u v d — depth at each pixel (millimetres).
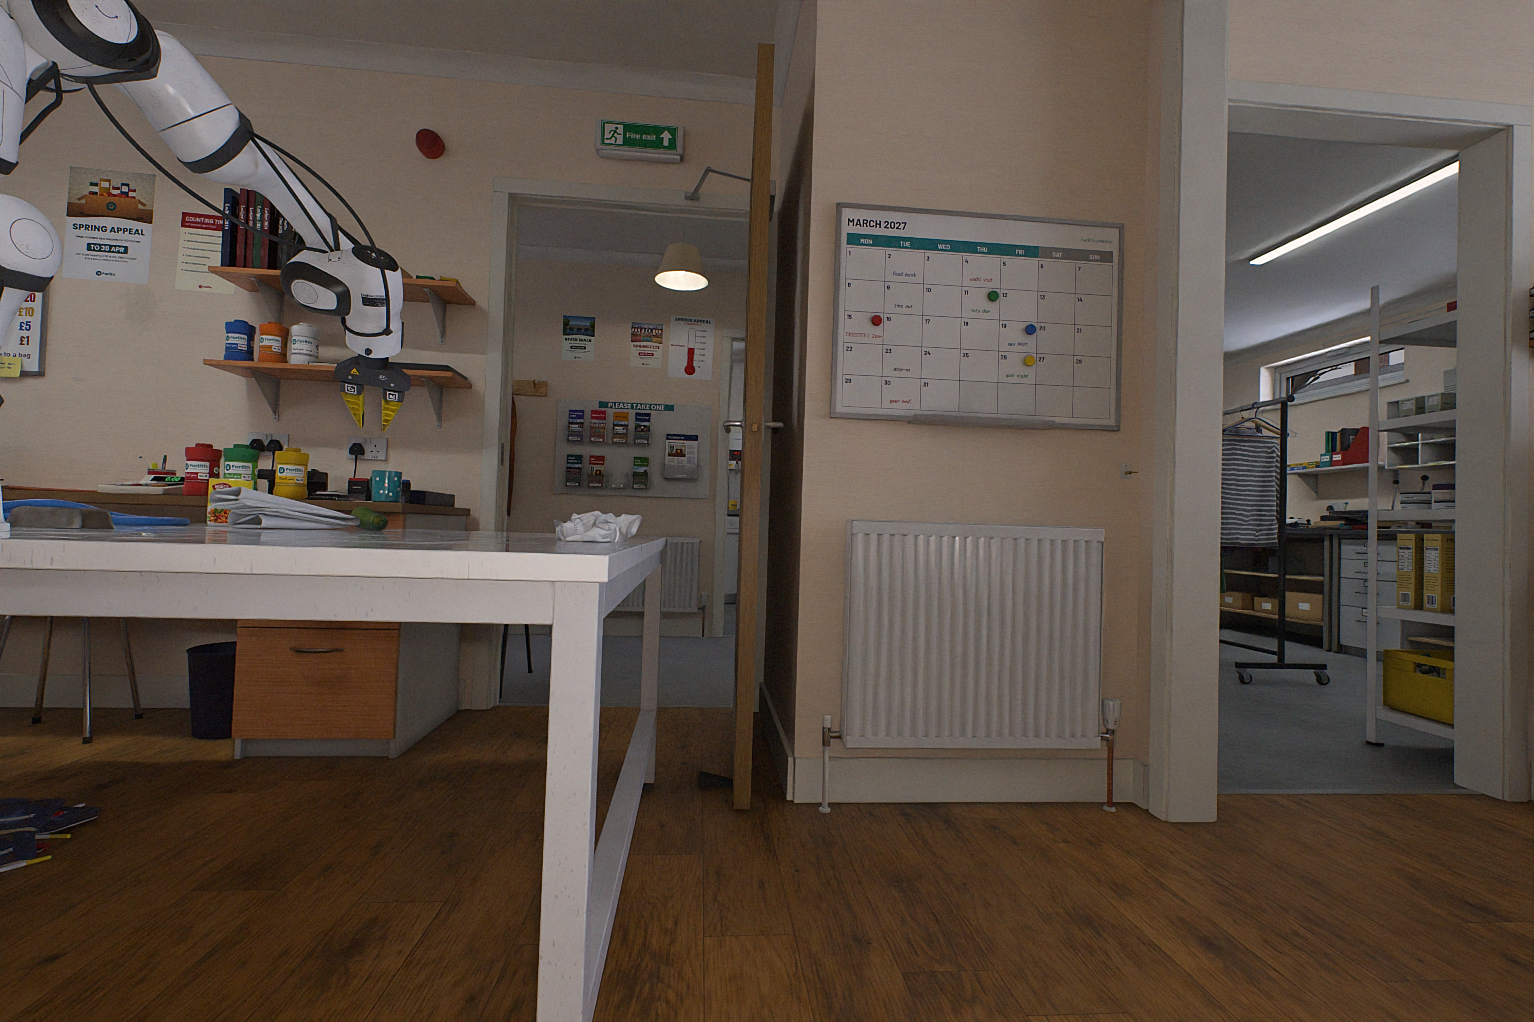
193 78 985
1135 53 2015
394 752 2107
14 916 1243
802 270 2049
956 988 1122
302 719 2067
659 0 2386
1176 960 1218
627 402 4609
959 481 1938
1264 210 3746
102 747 2131
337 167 2688
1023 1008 1080
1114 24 2011
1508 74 2124
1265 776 2202
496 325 2714
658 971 1140
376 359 1272
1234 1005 1105
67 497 1985
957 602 1831
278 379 2637
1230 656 4531
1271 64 2053
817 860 1540
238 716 2051
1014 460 1954
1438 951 1275
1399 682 2545
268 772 1964
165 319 2619
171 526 1328
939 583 1833
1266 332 5887
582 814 699
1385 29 2090
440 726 2447
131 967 1113
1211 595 1839
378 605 685
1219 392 1854
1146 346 1978
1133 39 2015
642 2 2397
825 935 1256
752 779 2025
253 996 1054
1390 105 2068
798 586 1908
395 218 2703
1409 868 1602
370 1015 1021
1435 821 1885
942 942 1247
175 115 984
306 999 1051
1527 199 2102
